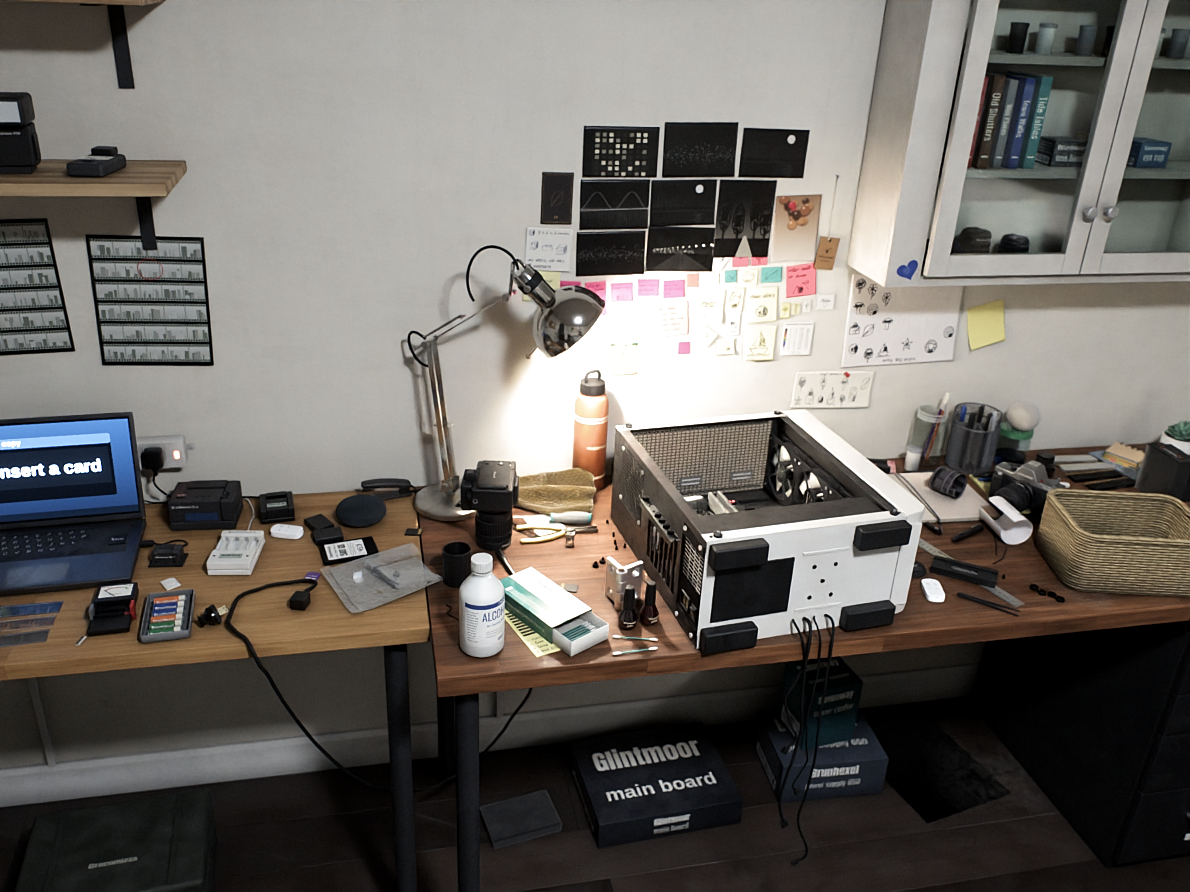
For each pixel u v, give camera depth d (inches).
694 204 79.65
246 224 73.18
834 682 92.37
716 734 101.54
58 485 74.07
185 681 88.12
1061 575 74.56
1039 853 89.31
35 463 73.27
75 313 73.26
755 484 83.78
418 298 78.18
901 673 105.62
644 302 82.31
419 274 77.41
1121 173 77.91
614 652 64.38
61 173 64.47
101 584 68.77
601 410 81.45
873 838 90.05
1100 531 79.52
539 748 98.62
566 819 90.51
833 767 92.60
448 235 76.62
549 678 63.36
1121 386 96.31
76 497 74.62
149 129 69.21
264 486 82.02
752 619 65.83
